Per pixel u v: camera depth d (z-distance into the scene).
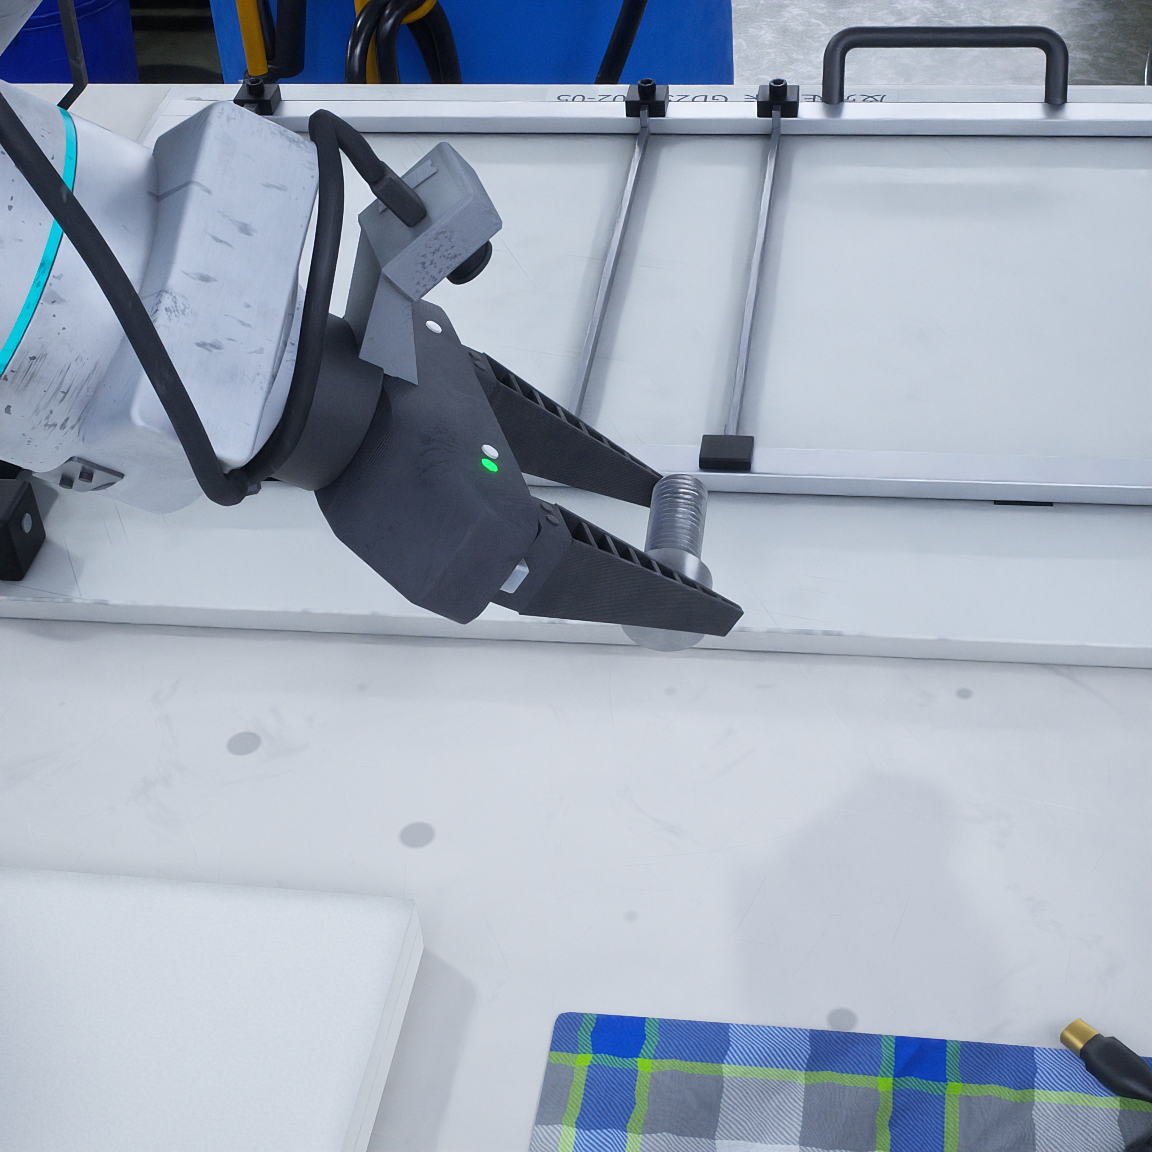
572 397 0.915
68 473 0.576
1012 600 0.800
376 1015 0.645
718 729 0.771
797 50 3.028
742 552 0.835
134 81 2.906
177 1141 0.612
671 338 0.965
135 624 0.844
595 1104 0.641
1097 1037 0.636
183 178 0.542
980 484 0.843
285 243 0.551
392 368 0.614
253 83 1.155
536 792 0.752
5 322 0.527
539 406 0.697
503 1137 0.635
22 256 0.524
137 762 0.779
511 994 0.678
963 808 0.731
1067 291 0.974
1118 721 0.760
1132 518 0.835
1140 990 0.662
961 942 0.683
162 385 0.499
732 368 0.941
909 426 0.896
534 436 0.703
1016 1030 0.653
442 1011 0.675
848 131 1.108
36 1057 0.641
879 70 2.958
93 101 1.238
